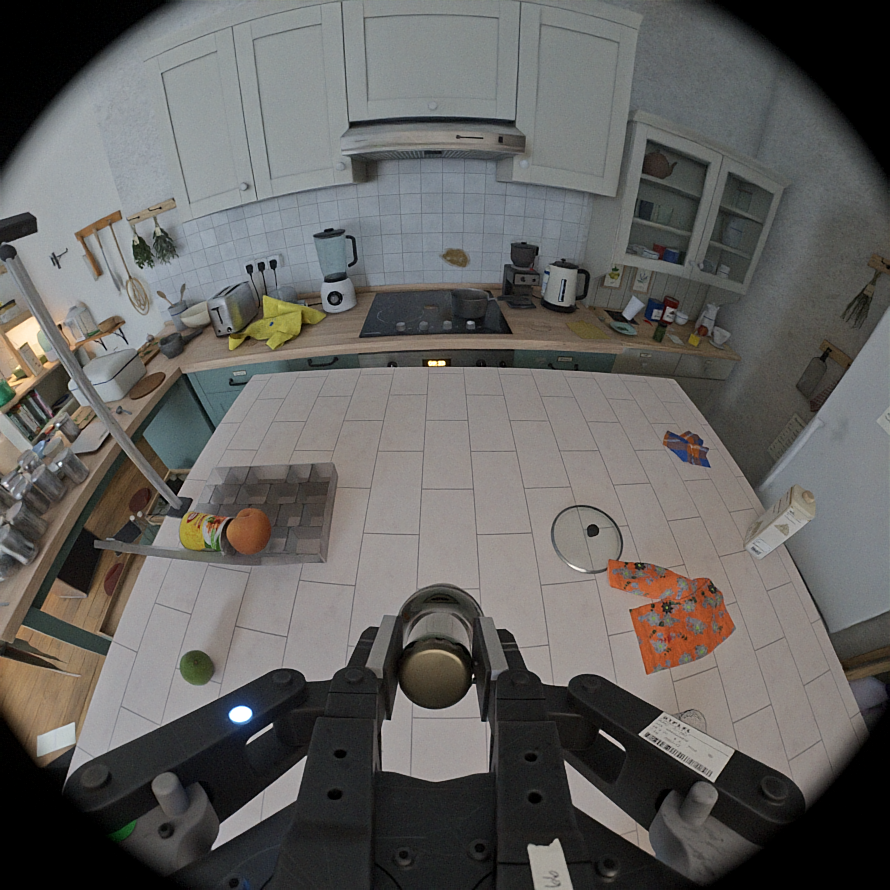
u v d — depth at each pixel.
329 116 0.739
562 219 1.303
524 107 0.743
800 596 0.426
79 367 0.340
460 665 0.087
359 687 0.065
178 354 1.184
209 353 1.163
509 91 0.702
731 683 0.347
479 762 0.327
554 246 1.409
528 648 0.456
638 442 0.798
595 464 0.744
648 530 0.604
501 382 0.985
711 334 1.536
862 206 0.484
